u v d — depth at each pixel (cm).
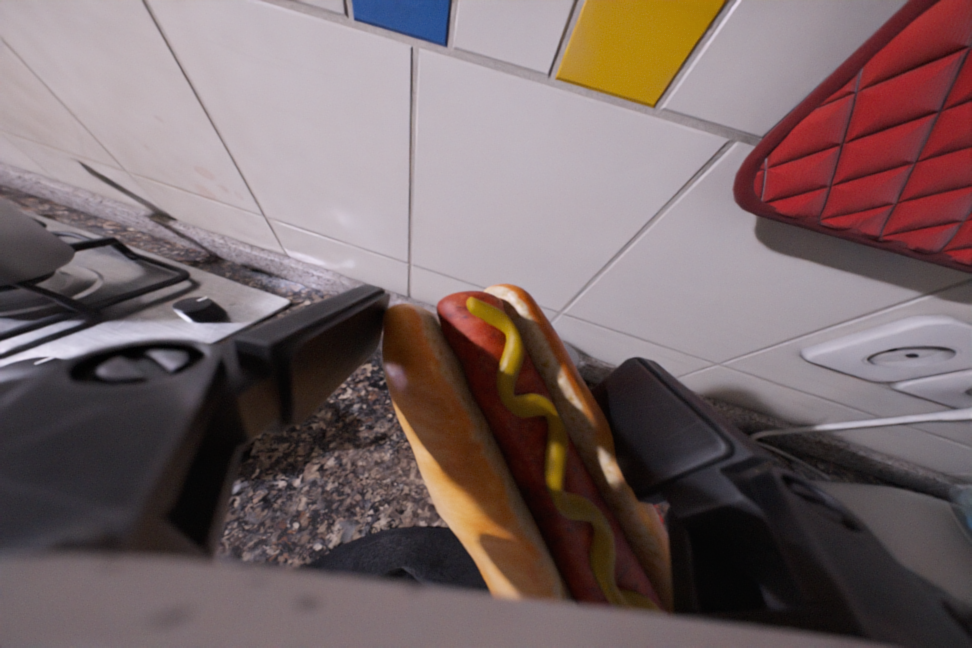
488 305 6.4
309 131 19.7
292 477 20.1
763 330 22.5
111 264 31.6
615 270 21.9
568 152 15.9
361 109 17.4
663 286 21.8
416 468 22.6
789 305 19.9
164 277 32.0
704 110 12.8
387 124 17.7
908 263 15.5
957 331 17.0
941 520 20.7
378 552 17.1
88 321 25.4
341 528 18.5
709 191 15.5
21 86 24.3
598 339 30.2
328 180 22.9
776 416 32.5
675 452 5.2
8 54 21.9
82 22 18.0
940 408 23.8
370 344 7.0
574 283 24.4
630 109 13.6
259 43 16.0
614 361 33.0
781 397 29.2
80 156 30.6
